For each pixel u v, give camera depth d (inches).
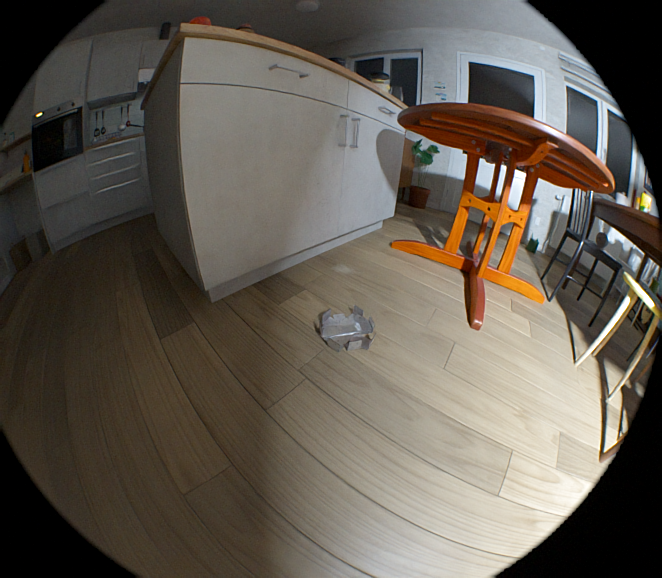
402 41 61.83
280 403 18.32
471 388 18.78
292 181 28.92
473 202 33.18
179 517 7.47
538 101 37.22
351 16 53.82
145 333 23.43
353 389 19.93
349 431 16.13
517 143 19.20
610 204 14.28
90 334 20.88
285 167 26.98
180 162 17.55
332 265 41.07
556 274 45.93
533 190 25.88
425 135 33.24
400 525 8.34
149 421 14.11
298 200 31.30
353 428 16.37
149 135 27.36
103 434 10.95
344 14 52.66
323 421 16.97
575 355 18.68
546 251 61.63
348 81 26.78
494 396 17.31
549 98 32.09
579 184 18.41
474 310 28.09
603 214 19.05
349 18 55.88
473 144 28.77
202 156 18.57
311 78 22.29
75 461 6.78
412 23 49.45
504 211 27.08
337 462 13.67
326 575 5.00
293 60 19.03
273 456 13.87
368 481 12.09
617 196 12.51
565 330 24.22
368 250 47.67
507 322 27.75
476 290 30.69
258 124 21.21
